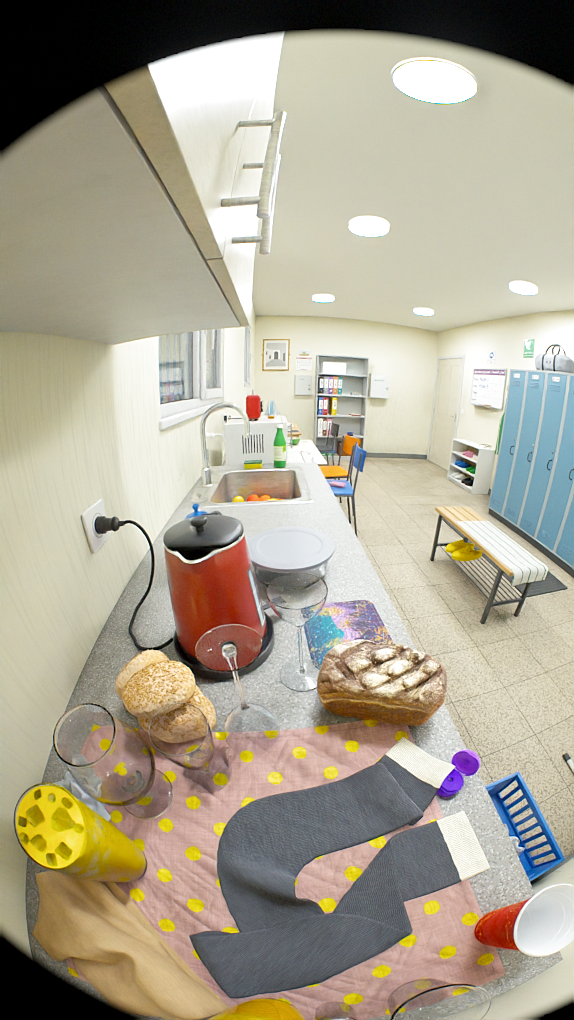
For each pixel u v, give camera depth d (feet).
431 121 1.209
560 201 2.149
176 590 1.325
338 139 1.895
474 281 7.608
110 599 1.840
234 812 0.872
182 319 1.384
